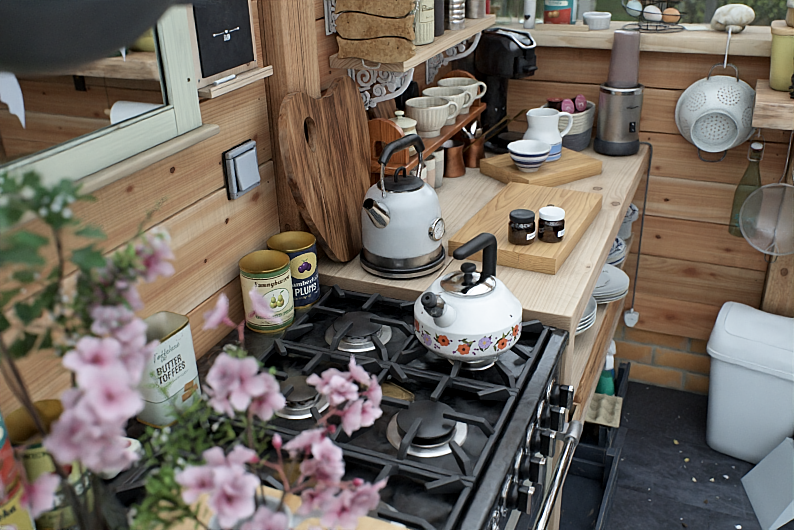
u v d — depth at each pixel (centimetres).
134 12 50.7
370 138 186.0
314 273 160.0
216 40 135.4
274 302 149.6
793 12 199.4
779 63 204.2
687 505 231.7
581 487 234.5
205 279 146.6
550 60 249.8
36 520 105.5
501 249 169.2
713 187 246.2
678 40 225.5
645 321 274.0
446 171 222.5
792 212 232.1
